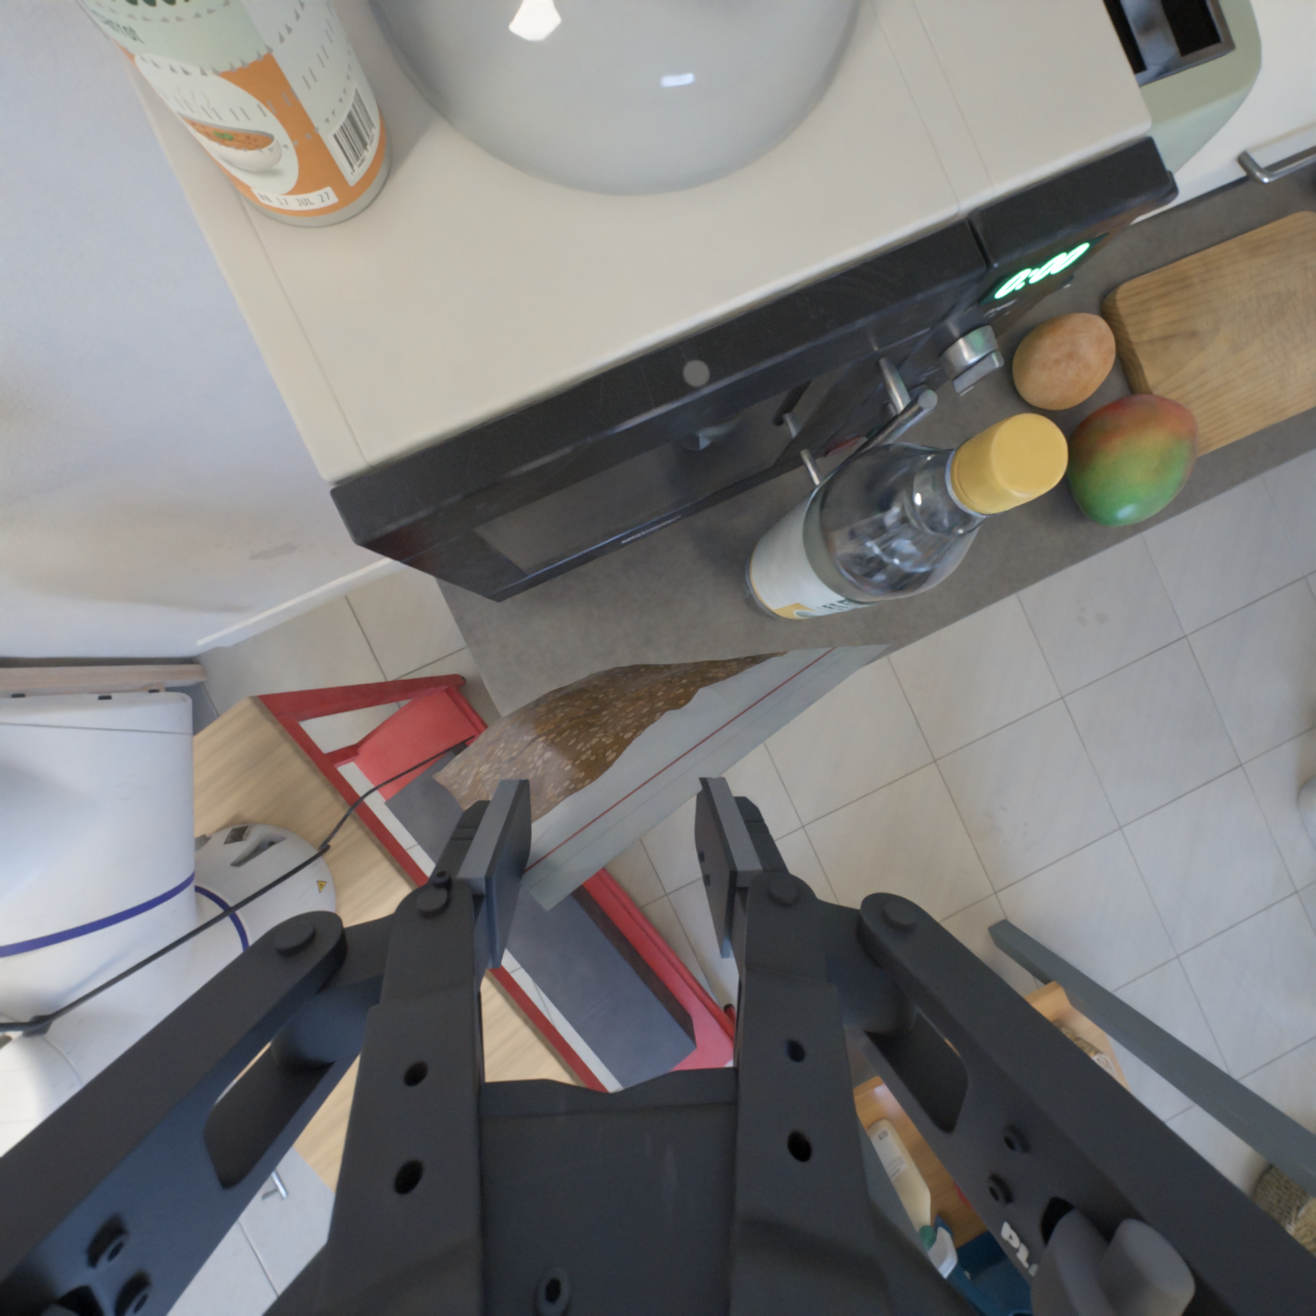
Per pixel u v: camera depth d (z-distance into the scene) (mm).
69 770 351
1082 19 238
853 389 323
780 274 228
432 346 218
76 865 353
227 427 639
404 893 608
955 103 234
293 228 215
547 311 222
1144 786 1494
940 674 1452
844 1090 52
